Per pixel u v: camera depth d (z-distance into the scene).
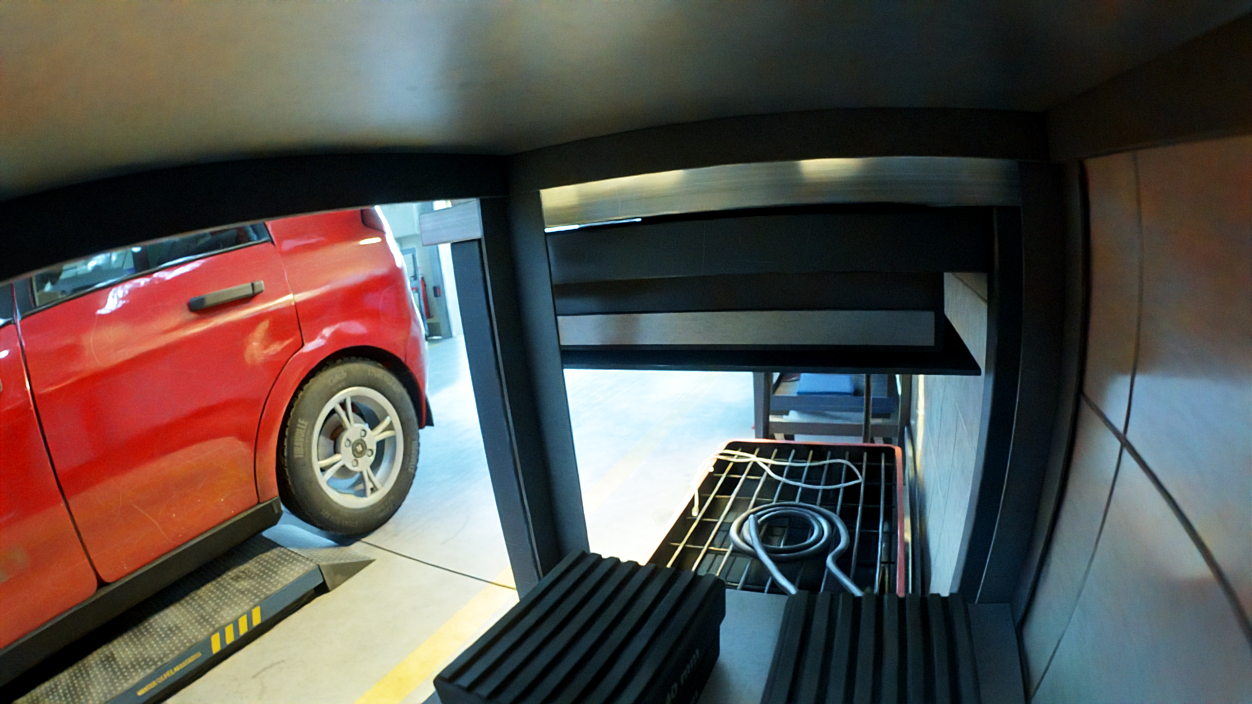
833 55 0.187
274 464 1.339
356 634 1.178
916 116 0.280
